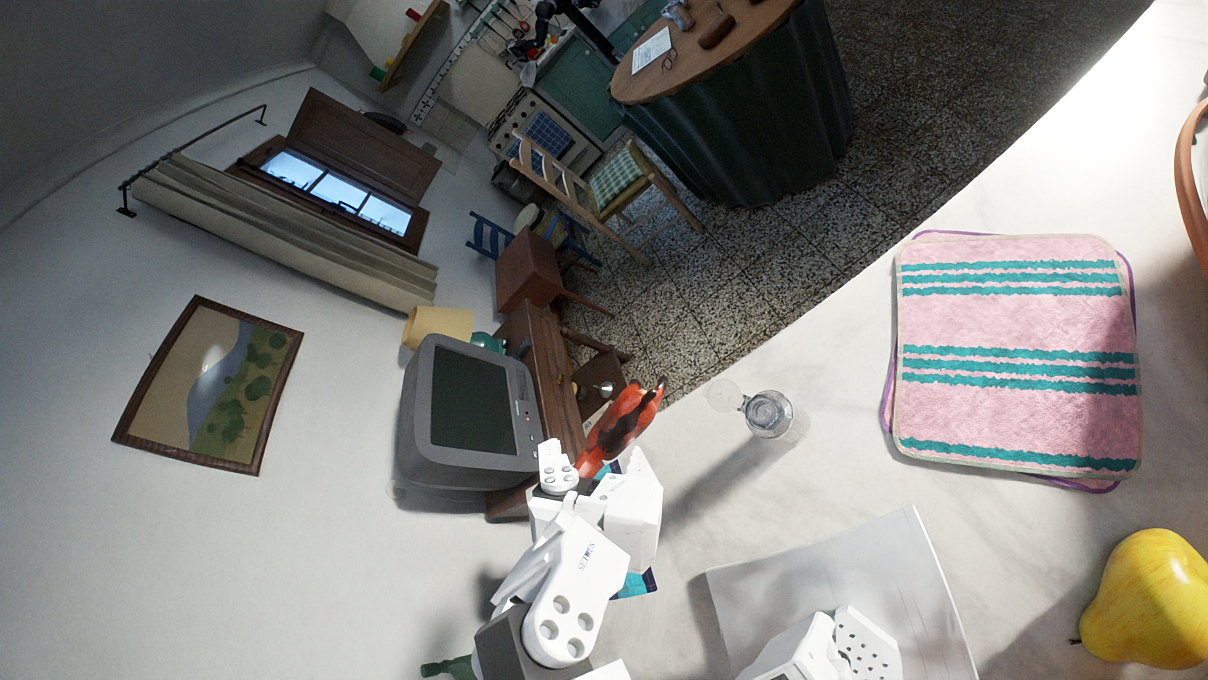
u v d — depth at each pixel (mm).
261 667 328
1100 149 104
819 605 183
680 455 328
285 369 766
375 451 875
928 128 924
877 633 142
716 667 217
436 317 1013
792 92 864
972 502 147
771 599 208
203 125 802
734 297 1386
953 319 189
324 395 841
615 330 1835
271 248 820
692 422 332
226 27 695
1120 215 95
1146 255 79
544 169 1379
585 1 1604
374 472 833
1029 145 155
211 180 687
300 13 1148
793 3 673
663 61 974
